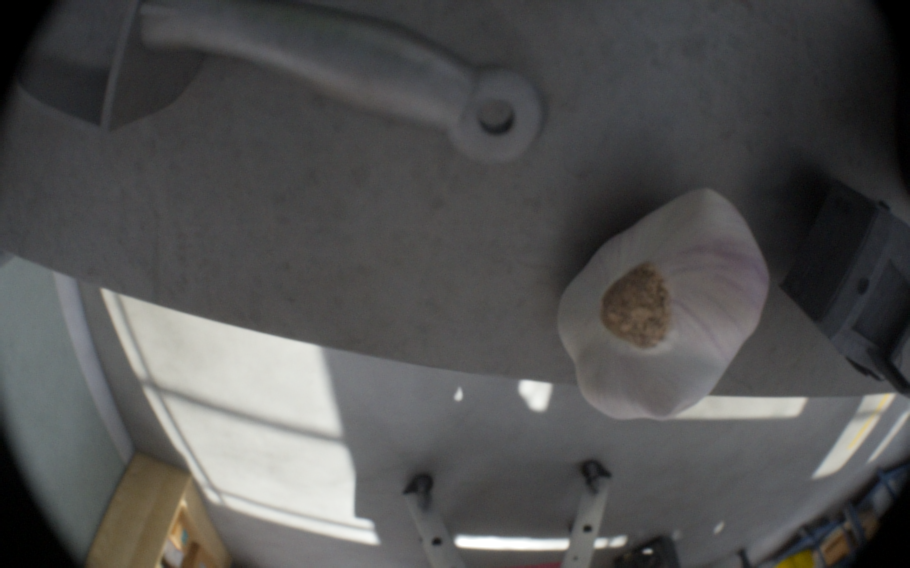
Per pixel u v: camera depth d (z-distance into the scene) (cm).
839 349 11.7
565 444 143.6
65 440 101.1
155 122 12.2
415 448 143.4
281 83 12.0
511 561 188.8
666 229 11.0
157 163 12.9
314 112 12.5
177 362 128.1
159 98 9.9
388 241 14.4
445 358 16.6
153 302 15.6
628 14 11.1
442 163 13.3
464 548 180.1
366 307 15.6
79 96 8.7
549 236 14.4
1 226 13.5
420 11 11.2
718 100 12.2
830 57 10.9
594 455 147.3
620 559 191.1
